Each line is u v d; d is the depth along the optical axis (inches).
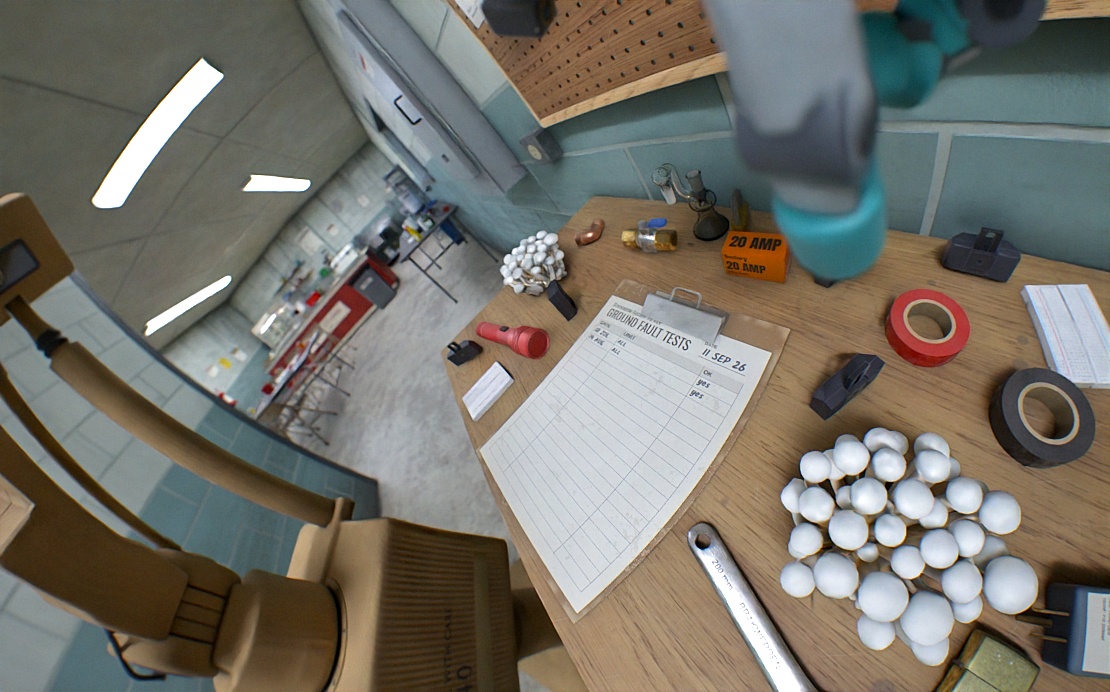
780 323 8.17
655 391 9.67
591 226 20.11
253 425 43.28
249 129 74.01
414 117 30.82
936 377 3.39
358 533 10.72
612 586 5.31
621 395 10.47
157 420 7.30
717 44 7.53
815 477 3.46
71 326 17.54
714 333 9.51
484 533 36.99
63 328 16.00
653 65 10.30
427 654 6.33
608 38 10.77
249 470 10.14
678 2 7.30
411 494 51.82
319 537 11.25
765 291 9.41
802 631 2.08
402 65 24.49
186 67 33.87
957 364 3.05
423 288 153.55
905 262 5.61
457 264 145.70
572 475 9.01
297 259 233.61
